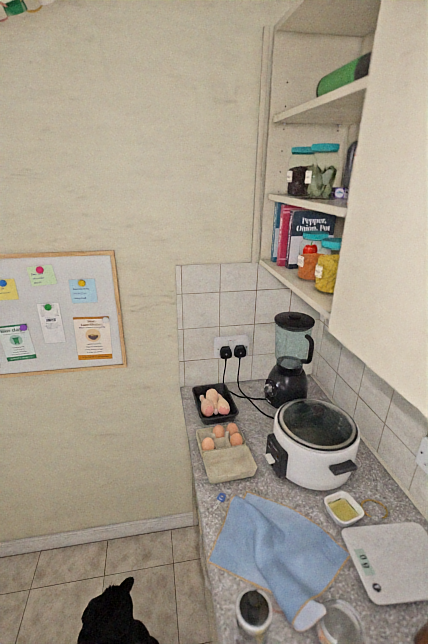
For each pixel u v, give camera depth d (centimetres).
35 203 110.0
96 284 123.1
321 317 144.3
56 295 122.2
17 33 92.8
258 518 85.4
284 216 111.5
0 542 166.2
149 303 130.5
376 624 70.5
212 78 104.8
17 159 104.4
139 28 96.9
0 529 163.2
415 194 47.8
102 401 144.4
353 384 123.8
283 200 105.0
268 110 111.0
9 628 142.6
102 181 110.9
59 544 172.2
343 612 69.5
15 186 107.2
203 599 152.6
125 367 138.2
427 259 46.4
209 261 128.0
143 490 169.3
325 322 141.2
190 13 97.5
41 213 111.5
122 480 164.3
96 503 167.3
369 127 56.5
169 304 132.1
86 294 123.8
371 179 56.9
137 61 99.8
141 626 119.8
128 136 107.1
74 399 141.7
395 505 95.7
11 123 100.5
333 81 82.1
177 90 104.4
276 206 116.4
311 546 83.1
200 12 97.8
